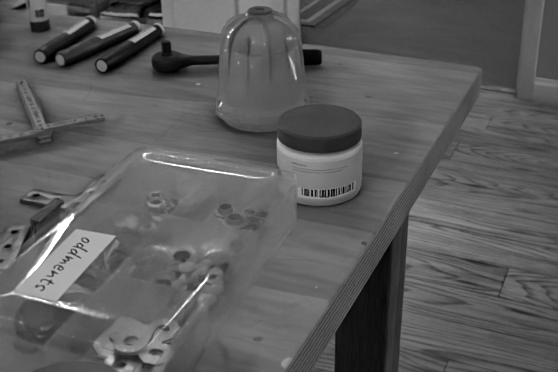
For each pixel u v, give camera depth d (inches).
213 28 103.28
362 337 39.94
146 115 32.09
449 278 79.95
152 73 36.03
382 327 39.13
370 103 32.70
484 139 106.66
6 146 29.95
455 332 72.76
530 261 82.15
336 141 24.67
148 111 32.42
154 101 33.29
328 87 34.22
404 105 32.47
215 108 32.54
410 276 80.39
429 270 81.21
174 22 93.43
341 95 33.45
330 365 69.35
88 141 30.16
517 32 144.24
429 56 133.87
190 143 29.83
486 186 95.76
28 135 29.44
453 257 83.10
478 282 79.26
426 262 82.43
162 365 18.47
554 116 112.70
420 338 72.17
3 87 35.08
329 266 22.89
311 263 23.03
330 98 33.20
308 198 25.55
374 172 27.64
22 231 24.45
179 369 19.28
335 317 22.18
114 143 29.96
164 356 18.72
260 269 22.82
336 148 24.78
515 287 78.39
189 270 21.11
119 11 114.35
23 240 24.02
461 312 75.24
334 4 159.26
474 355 69.99
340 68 36.11
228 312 21.16
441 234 86.91
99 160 28.80
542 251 83.66
